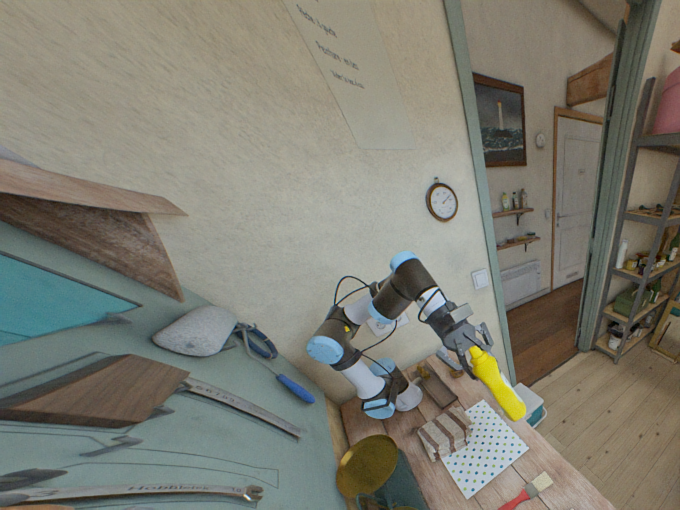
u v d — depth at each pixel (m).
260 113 0.376
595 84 1.478
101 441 0.209
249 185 0.400
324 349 0.419
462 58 0.479
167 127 0.350
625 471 1.450
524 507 0.572
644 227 1.624
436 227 0.714
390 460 0.528
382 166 0.510
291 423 0.451
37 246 0.296
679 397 1.852
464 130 0.573
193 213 0.386
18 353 0.222
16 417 0.194
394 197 0.575
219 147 0.371
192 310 0.352
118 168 0.350
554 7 1.332
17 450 0.188
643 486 1.376
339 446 0.659
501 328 1.247
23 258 0.279
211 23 0.341
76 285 0.268
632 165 1.068
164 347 0.293
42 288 0.249
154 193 0.365
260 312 0.510
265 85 0.369
